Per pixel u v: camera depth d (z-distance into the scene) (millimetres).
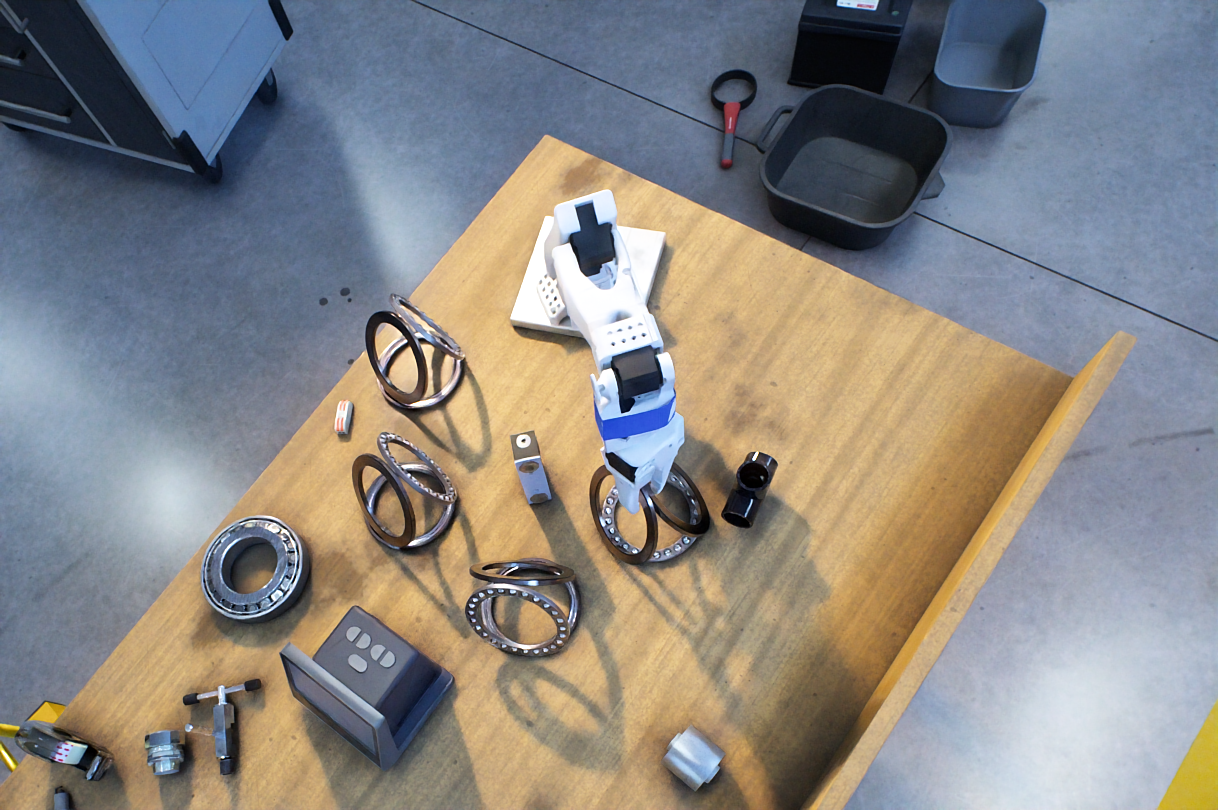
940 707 1522
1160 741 1446
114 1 1693
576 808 743
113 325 2140
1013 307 1752
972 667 1535
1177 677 1474
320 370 1989
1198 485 1574
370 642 723
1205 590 1513
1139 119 1848
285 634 843
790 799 716
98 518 1955
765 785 723
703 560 797
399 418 904
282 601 834
